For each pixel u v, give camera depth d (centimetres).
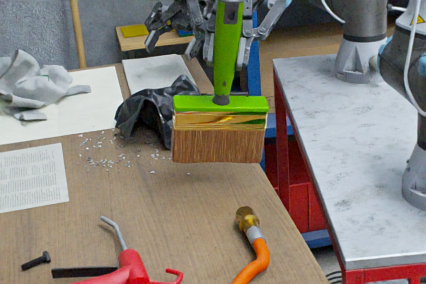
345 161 122.4
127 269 83.7
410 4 111.1
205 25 95.8
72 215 101.1
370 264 97.0
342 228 103.6
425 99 102.5
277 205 99.6
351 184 115.0
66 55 239.2
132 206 102.2
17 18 231.7
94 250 92.6
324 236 231.2
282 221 95.7
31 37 234.8
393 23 234.5
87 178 111.0
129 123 117.9
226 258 88.9
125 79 150.3
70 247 93.6
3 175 113.8
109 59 242.6
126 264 84.9
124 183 108.7
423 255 96.9
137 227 97.0
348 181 116.0
